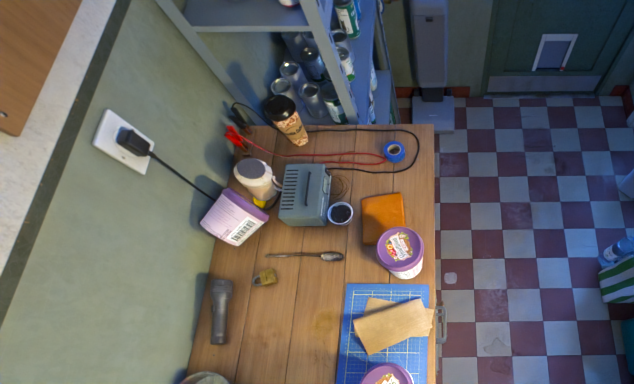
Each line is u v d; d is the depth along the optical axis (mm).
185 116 661
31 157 412
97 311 487
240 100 821
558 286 1623
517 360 1513
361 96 1020
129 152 534
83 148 471
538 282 1629
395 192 780
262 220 704
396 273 651
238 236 684
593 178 1815
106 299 501
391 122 1696
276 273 716
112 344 509
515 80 1884
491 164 1839
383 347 657
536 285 1624
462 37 1615
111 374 506
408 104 1967
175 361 628
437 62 1579
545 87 1937
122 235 527
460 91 1937
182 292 647
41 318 419
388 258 610
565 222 1731
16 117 388
